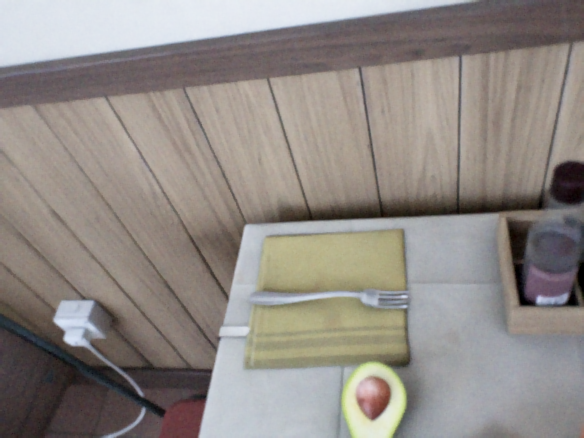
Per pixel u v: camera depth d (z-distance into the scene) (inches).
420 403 22.71
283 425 23.46
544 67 22.72
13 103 27.19
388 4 21.35
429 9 21.03
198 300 43.09
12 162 32.26
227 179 31.08
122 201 33.91
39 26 24.26
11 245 39.98
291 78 24.80
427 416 22.32
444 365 23.47
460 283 25.71
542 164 27.04
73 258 40.38
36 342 31.22
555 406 21.44
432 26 21.00
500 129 25.62
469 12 20.39
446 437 21.65
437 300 25.44
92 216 35.66
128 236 37.04
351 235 28.77
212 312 44.44
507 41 21.10
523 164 27.20
